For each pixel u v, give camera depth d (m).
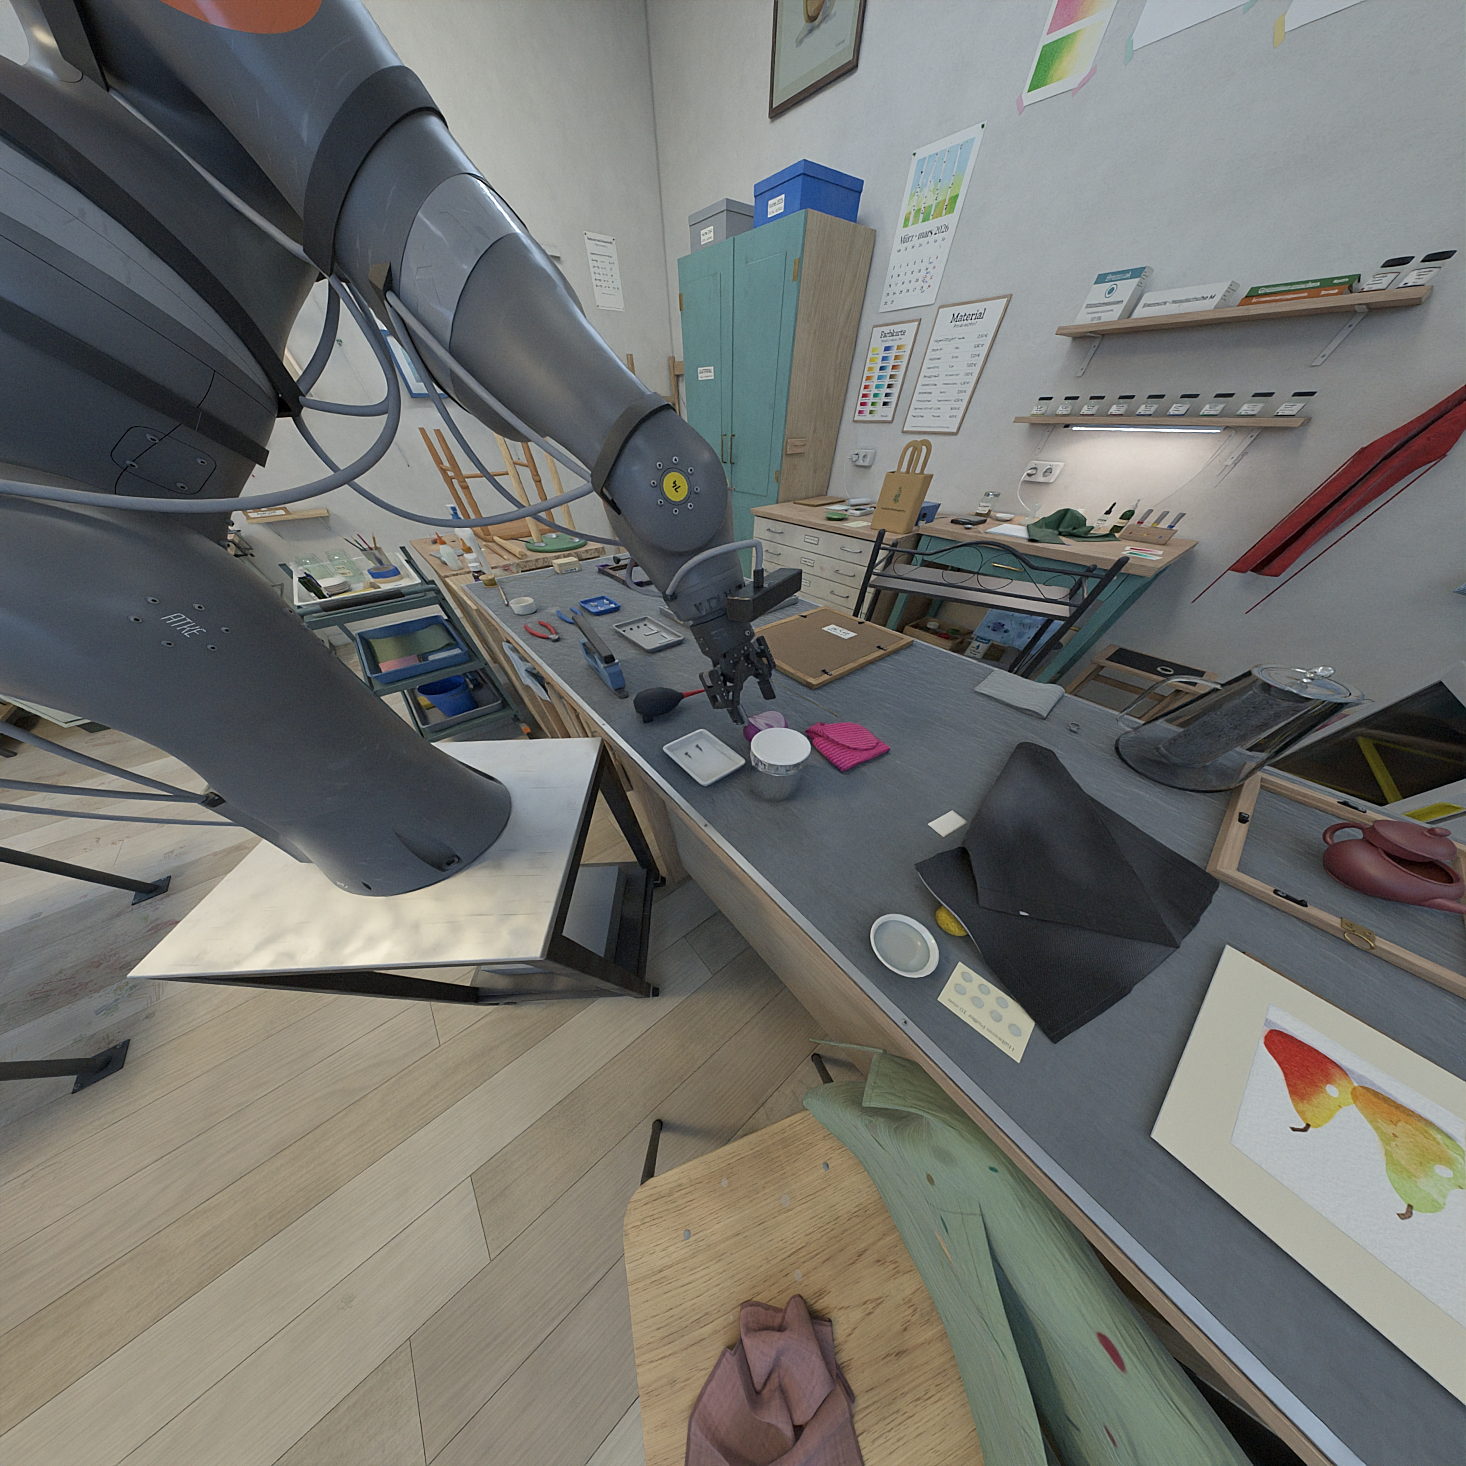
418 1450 0.600
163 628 0.217
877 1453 0.388
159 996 1.070
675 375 2.759
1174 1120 0.268
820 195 1.466
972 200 1.385
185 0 0.173
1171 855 0.427
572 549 1.715
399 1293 0.706
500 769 0.608
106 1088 0.924
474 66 1.644
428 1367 0.652
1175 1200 0.244
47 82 0.182
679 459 0.289
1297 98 0.938
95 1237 0.757
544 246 2.055
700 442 0.293
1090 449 1.491
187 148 0.224
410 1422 0.616
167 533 0.224
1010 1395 0.273
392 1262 0.732
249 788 0.309
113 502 0.203
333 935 0.418
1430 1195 0.242
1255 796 0.476
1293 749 1.059
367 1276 0.721
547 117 1.824
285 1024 1.018
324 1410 0.624
